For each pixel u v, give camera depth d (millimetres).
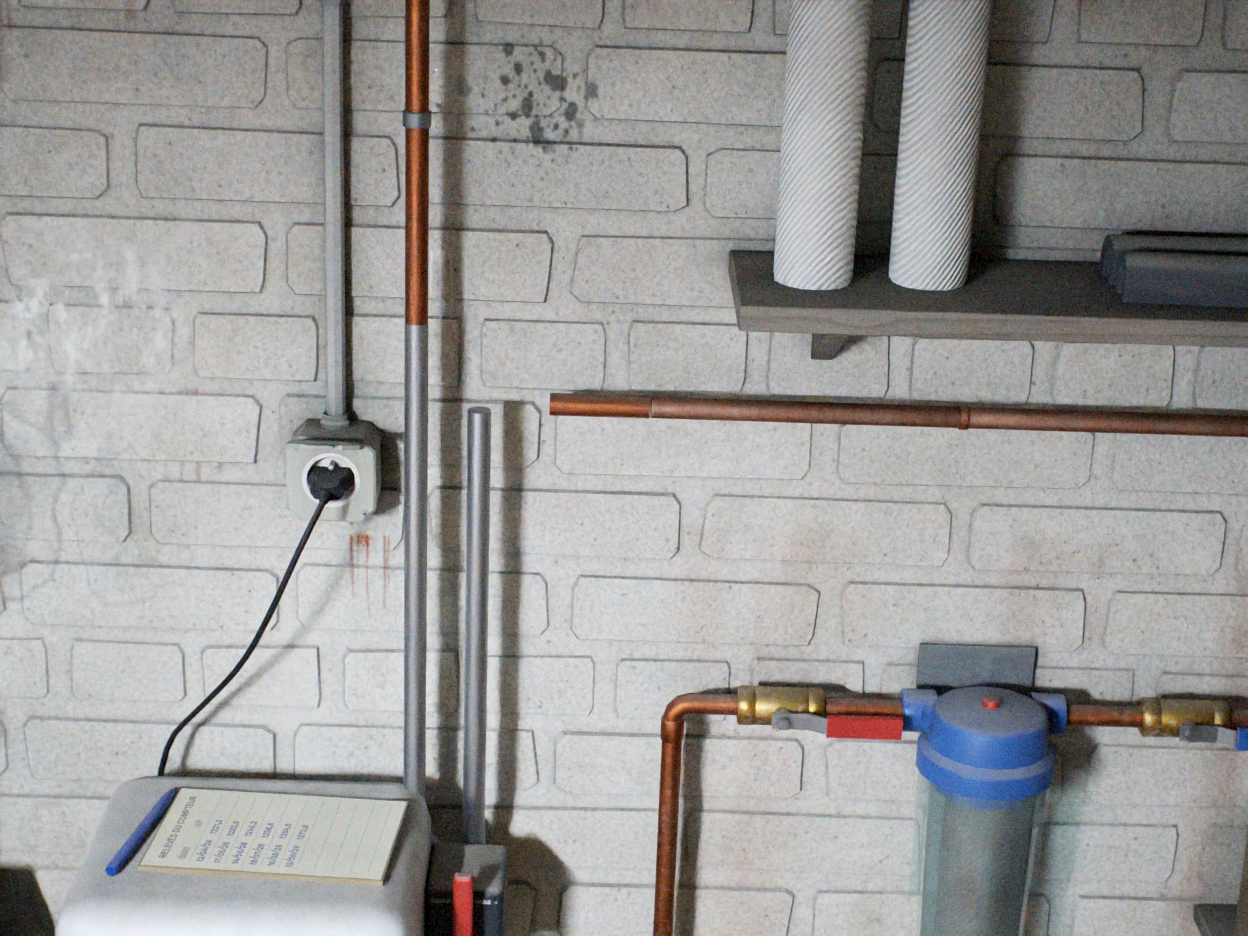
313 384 1860
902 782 1982
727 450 1879
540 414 1869
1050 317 1665
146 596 1917
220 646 1937
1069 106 1784
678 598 1923
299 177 1799
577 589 1919
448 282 1828
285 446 1874
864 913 2027
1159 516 1901
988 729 1826
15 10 1757
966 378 1859
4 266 1825
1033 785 1834
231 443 1873
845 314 1662
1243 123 1790
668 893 1950
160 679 1945
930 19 1656
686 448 1878
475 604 1836
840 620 1935
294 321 1839
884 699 1900
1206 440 1880
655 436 1874
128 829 1806
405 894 1746
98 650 1935
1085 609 1933
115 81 1774
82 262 1821
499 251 1819
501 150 1792
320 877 1738
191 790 1862
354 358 1849
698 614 1928
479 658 1853
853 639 1937
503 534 1902
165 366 1852
